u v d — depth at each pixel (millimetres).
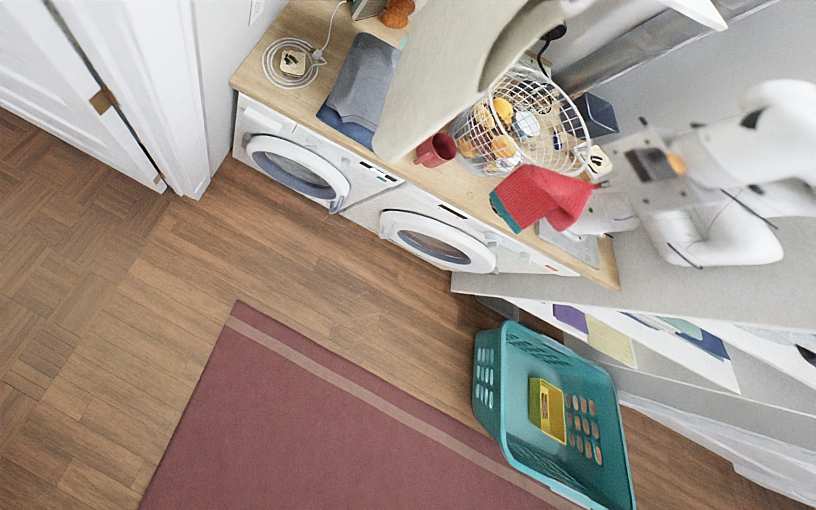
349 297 1405
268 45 1038
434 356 1370
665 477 1357
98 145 1037
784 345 800
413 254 1583
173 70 565
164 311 1212
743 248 627
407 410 1242
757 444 978
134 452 1008
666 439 1437
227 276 1326
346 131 908
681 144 455
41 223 1257
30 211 1268
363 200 1316
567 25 1183
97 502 939
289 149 1091
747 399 999
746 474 1411
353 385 1239
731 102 878
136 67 486
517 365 1435
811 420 894
